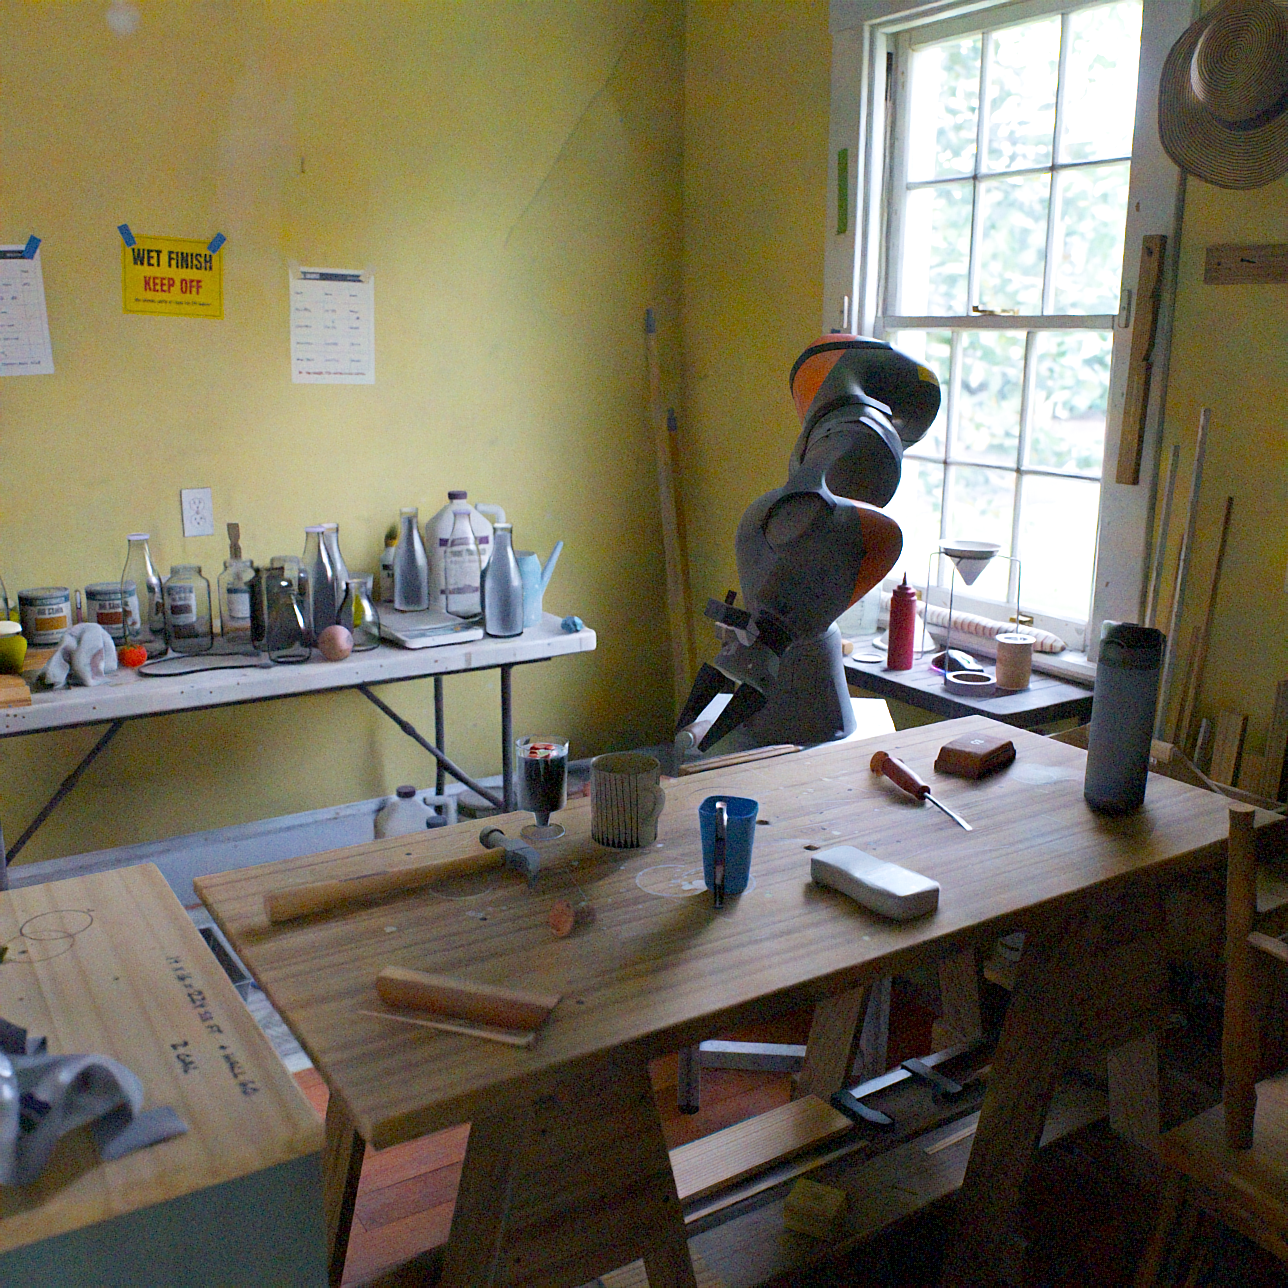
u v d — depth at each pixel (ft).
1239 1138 4.857
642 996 4.005
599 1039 3.754
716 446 11.879
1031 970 5.474
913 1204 5.553
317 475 10.518
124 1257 3.168
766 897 4.727
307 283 10.143
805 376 6.107
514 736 12.054
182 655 8.923
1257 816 5.560
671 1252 4.364
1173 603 7.777
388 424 10.759
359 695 11.119
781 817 5.522
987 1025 6.884
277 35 9.633
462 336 10.955
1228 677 7.702
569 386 11.612
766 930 4.461
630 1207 4.139
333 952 4.268
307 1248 3.452
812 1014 8.984
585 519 11.989
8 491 9.282
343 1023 3.824
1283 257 7.021
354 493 10.722
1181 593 7.647
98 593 9.278
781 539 5.253
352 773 11.234
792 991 4.087
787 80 10.426
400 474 10.908
